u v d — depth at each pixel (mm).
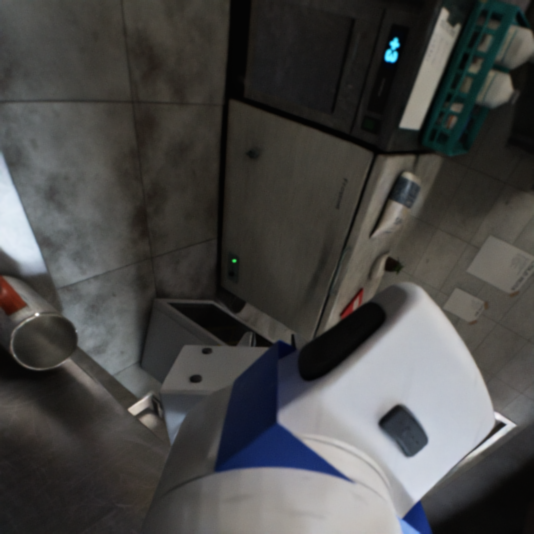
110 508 368
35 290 462
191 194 1473
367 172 1131
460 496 2732
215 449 88
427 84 964
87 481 381
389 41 867
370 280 1772
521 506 2397
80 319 1416
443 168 1517
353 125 1066
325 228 1355
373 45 895
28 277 443
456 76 1028
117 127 1061
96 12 825
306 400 85
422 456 104
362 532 75
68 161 1012
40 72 820
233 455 76
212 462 84
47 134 923
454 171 1497
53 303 496
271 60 1084
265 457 76
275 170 1331
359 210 1222
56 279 1223
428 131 1133
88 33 843
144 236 1418
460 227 1624
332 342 97
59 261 1191
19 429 403
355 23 886
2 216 375
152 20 936
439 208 1631
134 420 446
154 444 430
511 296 1661
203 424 102
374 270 1650
